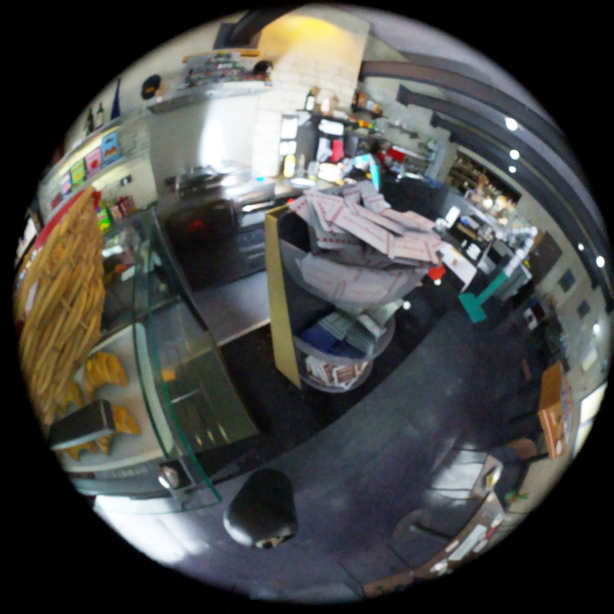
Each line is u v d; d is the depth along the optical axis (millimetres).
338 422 1226
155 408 183
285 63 616
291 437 413
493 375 1583
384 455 1078
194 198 995
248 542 227
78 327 51
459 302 2255
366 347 268
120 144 452
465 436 1139
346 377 412
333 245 146
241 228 1395
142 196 970
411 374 1529
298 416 452
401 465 1018
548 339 1630
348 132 1870
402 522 634
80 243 51
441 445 1108
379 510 759
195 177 936
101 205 629
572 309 1344
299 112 1132
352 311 327
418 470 977
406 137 2326
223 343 575
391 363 584
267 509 388
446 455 1039
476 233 1784
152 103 275
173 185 1119
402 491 862
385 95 1424
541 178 1302
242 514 337
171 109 544
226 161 1123
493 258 2742
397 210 2961
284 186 1474
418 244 155
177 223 1005
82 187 351
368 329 281
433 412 1312
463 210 3895
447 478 881
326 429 1185
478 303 2115
